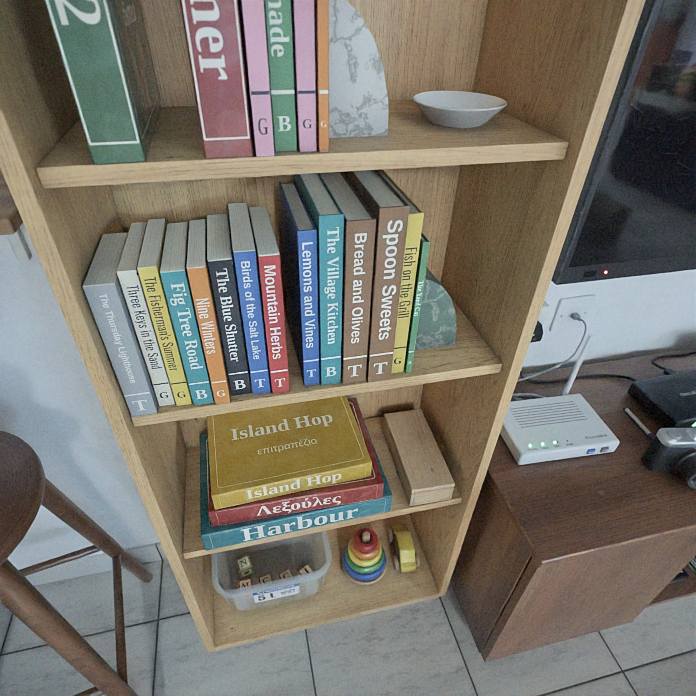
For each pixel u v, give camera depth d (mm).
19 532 616
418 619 1141
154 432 718
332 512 832
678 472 859
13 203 520
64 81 511
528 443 863
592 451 868
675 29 606
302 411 891
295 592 1053
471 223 732
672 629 1133
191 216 697
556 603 883
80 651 734
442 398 939
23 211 402
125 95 384
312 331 591
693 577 1155
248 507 777
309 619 1064
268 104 413
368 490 817
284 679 1038
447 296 664
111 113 390
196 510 872
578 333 1081
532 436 877
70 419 901
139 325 531
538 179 559
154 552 1216
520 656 1082
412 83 654
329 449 820
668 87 653
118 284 495
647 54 618
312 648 1087
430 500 887
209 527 791
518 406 939
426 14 607
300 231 505
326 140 446
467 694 1022
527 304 613
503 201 637
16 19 405
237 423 864
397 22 605
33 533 1076
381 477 824
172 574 1216
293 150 452
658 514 790
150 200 670
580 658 1080
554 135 522
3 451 711
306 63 407
